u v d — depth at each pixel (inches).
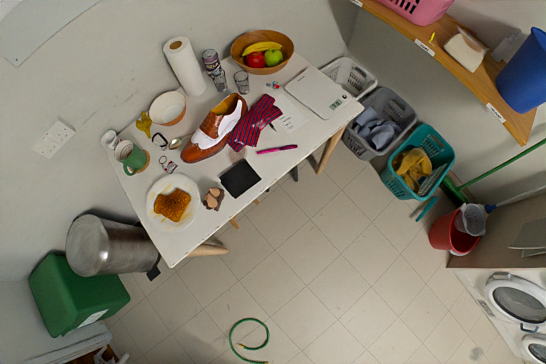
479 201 54.72
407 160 55.53
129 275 51.36
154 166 28.79
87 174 31.56
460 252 42.82
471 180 48.34
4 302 24.08
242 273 52.27
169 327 47.73
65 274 33.63
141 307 48.95
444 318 47.53
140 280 51.09
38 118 18.95
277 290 51.09
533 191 33.90
